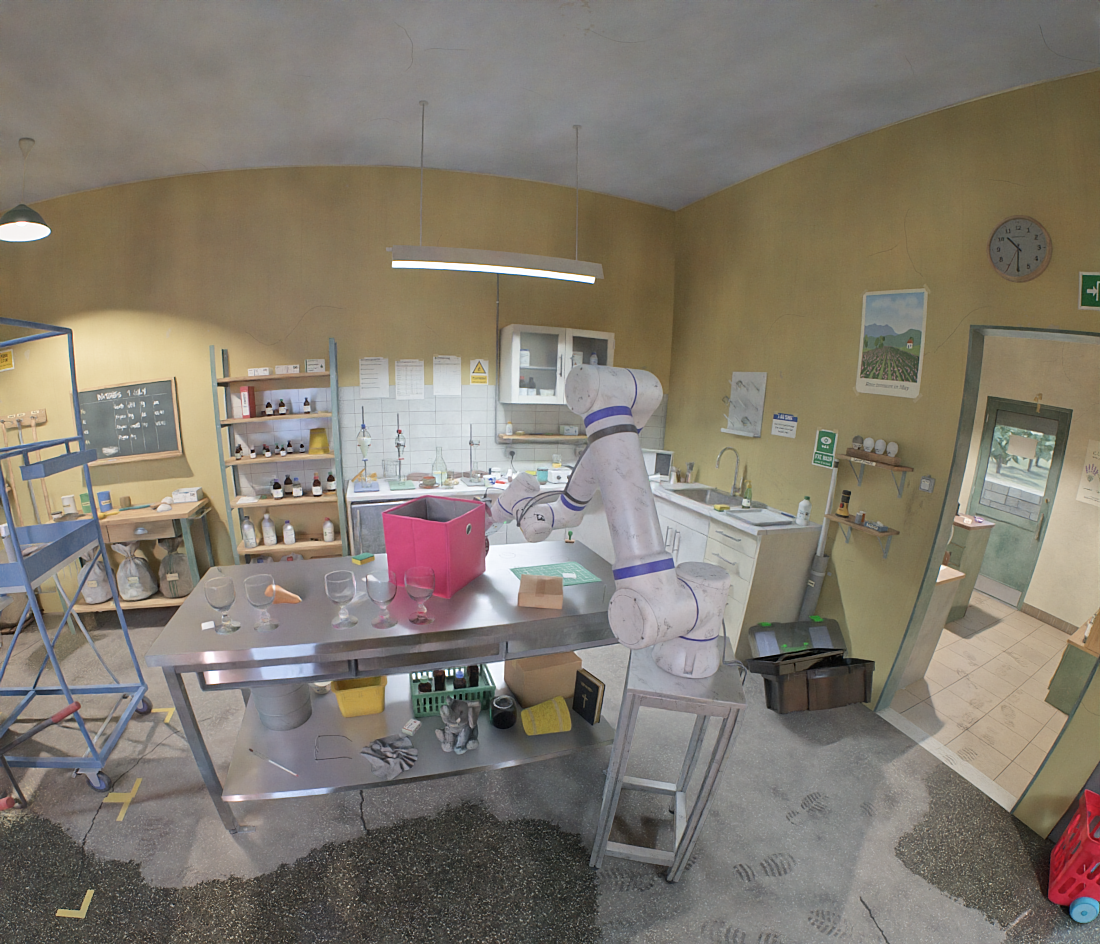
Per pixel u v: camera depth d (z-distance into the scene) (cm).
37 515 277.5
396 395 331.1
